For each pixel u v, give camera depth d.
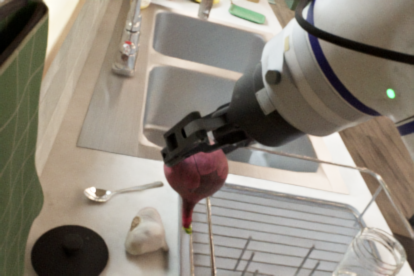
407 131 0.257
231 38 1.474
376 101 0.274
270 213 0.727
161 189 0.706
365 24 0.250
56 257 0.533
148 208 0.589
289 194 0.764
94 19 0.988
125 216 0.636
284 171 0.843
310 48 0.281
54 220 0.594
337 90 0.279
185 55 1.500
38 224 0.582
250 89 0.347
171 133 0.389
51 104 0.628
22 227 0.281
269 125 0.344
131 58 0.966
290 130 0.342
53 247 0.543
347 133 3.057
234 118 0.364
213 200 0.713
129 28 1.029
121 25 1.201
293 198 0.746
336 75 0.273
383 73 0.255
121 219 0.630
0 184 0.199
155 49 1.473
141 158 0.756
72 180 0.666
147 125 1.172
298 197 0.750
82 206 0.629
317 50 0.277
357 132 3.114
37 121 0.255
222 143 0.396
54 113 0.671
